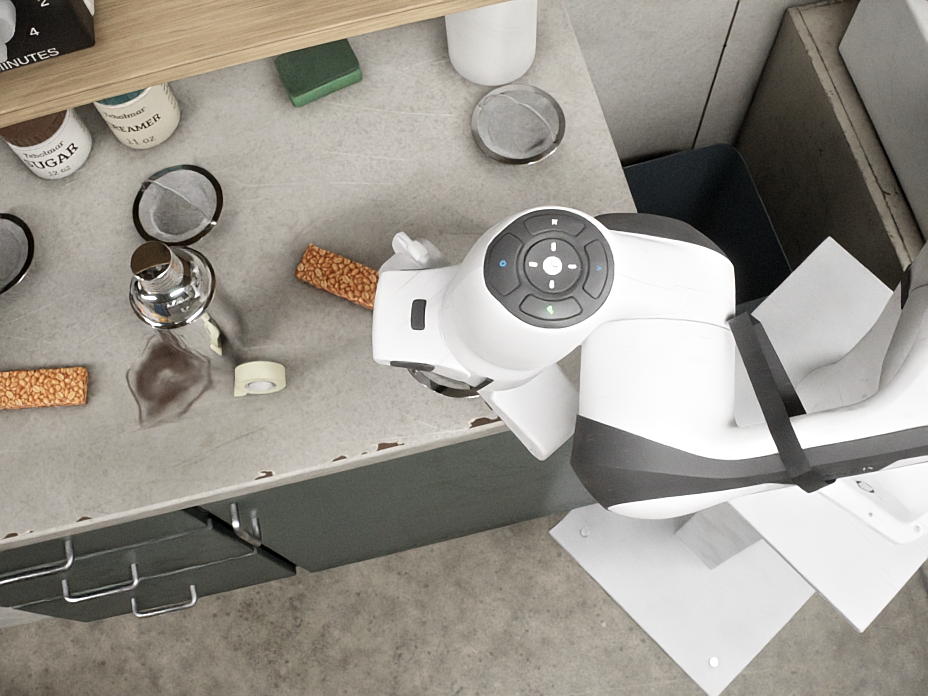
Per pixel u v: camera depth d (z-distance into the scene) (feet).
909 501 3.354
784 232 5.888
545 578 6.311
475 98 4.010
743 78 5.639
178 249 3.116
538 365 1.969
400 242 2.406
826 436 1.718
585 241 1.778
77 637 6.311
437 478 4.410
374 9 2.433
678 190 6.037
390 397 3.605
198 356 3.434
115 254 3.855
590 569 6.276
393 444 3.545
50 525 3.503
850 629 6.098
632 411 1.874
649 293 1.846
